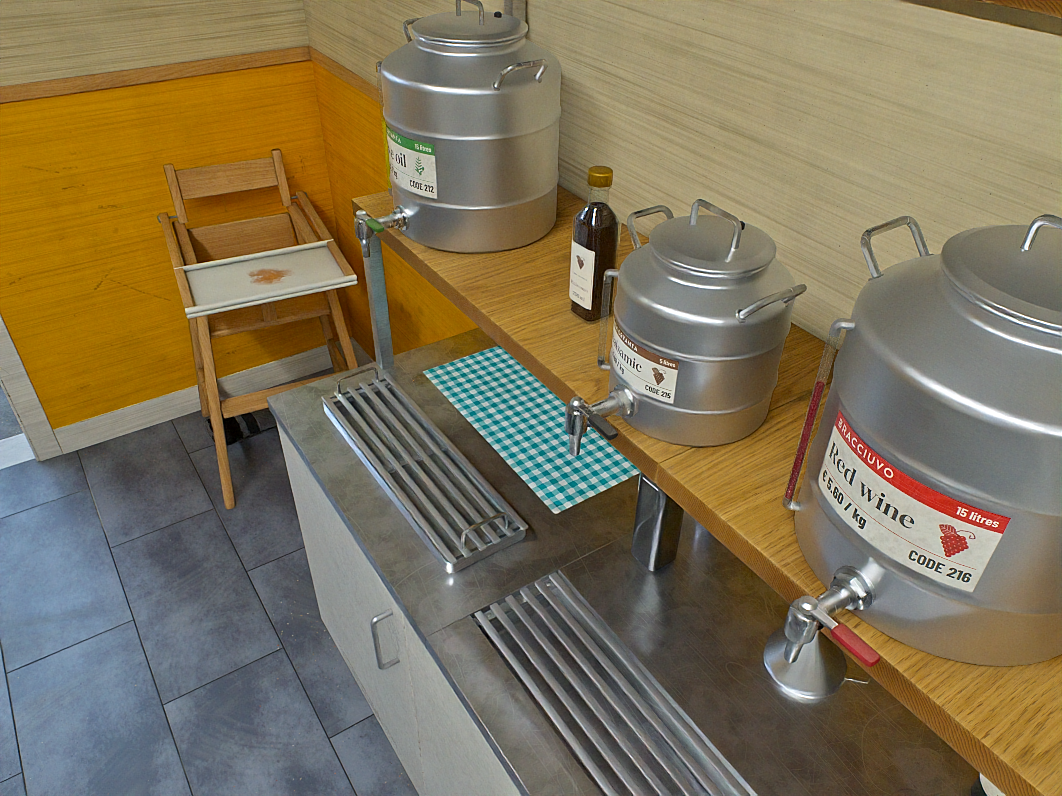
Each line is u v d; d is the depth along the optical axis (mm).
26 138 2179
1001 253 654
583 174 1504
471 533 1298
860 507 712
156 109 2316
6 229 2264
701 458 942
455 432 1552
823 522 771
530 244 1367
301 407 1606
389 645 1450
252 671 2048
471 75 1185
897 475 665
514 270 1294
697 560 1306
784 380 1067
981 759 675
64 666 2053
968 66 865
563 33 1417
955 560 663
